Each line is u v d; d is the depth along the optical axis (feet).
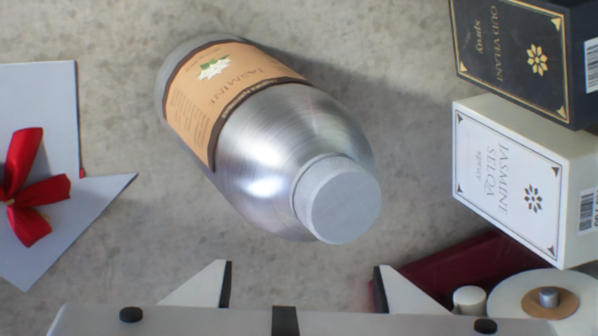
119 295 1.791
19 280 1.688
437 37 1.887
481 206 1.944
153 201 1.749
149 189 1.736
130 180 1.711
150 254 1.787
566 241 1.700
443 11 1.870
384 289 0.927
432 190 2.026
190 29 1.656
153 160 1.718
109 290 1.778
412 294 0.901
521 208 1.802
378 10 1.806
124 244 1.756
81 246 1.719
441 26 1.881
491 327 0.744
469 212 2.095
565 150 1.671
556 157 1.656
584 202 1.681
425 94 1.926
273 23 1.721
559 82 1.598
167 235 1.788
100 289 1.769
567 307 1.930
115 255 1.756
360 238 1.990
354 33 1.802
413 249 2.065
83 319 0.736
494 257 2.107
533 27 1.614
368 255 2.016
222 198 1.810
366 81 1.853
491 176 1.879
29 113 1.584
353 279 2.023
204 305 0.850
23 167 1.590
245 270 1.894
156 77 1.662
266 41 1.728
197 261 1.838
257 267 1.904
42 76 1.571
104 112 1.644
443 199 2.049
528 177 1.755
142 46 1.630
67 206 1.675
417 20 1.852
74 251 1.717
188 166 1.753
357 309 2.059
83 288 1.753
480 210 1.952
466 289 2.054
